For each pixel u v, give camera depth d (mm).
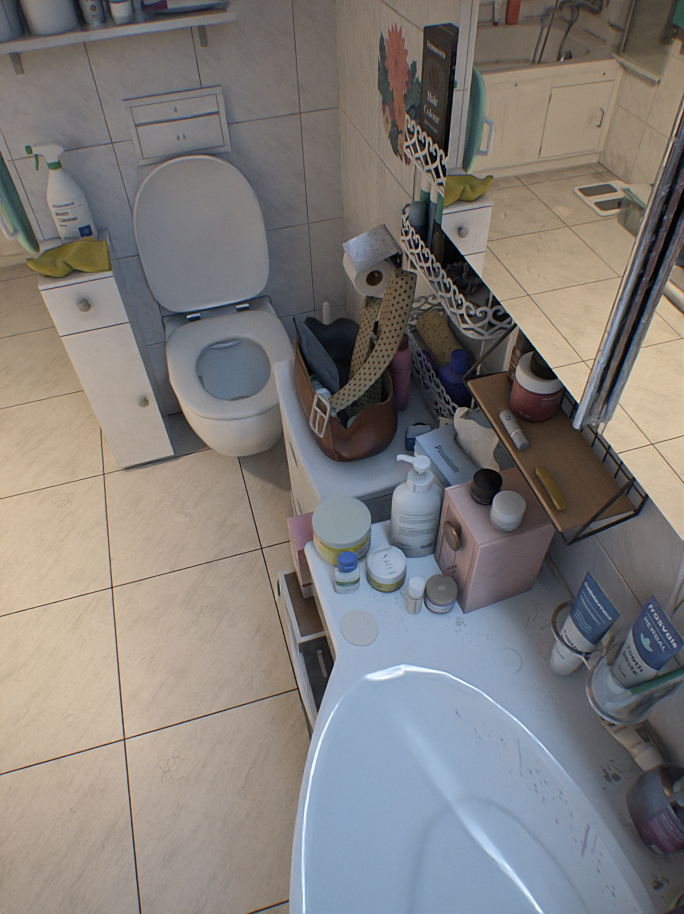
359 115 1592
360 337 1138
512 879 784
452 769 831
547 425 778
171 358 1888
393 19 1243
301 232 1986
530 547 813
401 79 1279
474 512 801
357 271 1531
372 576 901
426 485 838
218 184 1755
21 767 1575
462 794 822
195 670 1732
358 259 1555
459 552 845
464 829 808
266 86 1647
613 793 739
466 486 828
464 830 807
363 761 811
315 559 963
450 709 839
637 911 669
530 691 823
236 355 2065
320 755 784
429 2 1079
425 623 890
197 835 1468
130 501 2116
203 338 1944
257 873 1414
